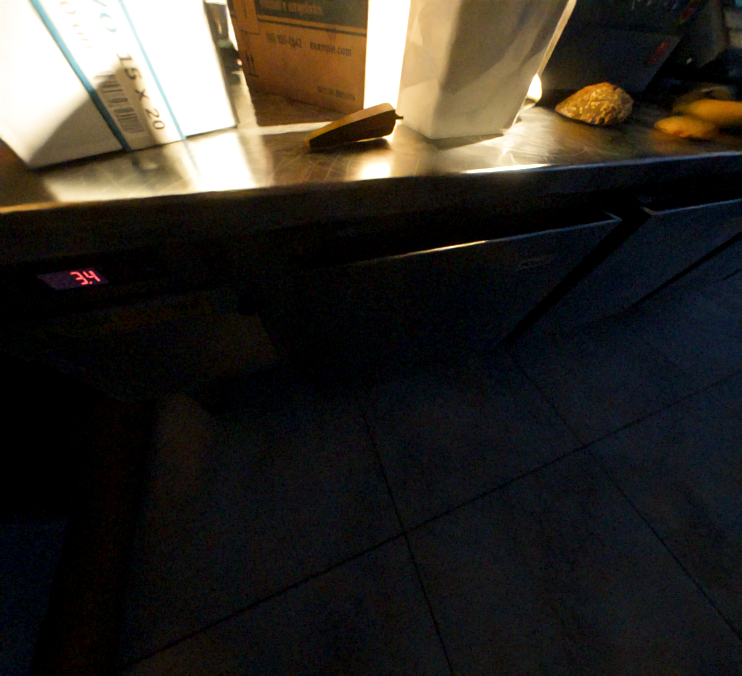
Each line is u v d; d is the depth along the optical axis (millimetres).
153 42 203
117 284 302
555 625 532
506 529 628
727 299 1261
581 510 663
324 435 737
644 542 629
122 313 328
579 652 511
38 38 164
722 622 551
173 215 192
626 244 393
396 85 361
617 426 812
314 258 261
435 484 678
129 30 190
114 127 210
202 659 475
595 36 451
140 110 216
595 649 515
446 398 834
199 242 300
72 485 539
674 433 810
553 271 384
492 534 620
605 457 750
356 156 254
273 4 314
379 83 332
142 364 420
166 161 217
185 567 549
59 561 467
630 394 888
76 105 189
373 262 242
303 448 712
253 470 671
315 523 611
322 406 790
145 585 529
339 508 632
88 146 204
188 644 485
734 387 936
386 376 518
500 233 328
